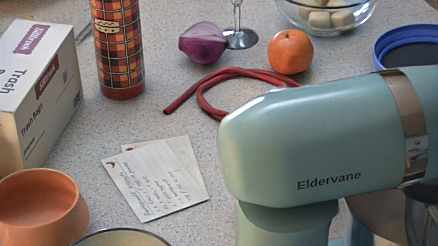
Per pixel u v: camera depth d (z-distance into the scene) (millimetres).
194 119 1615
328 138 1027
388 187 1078
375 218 1288
